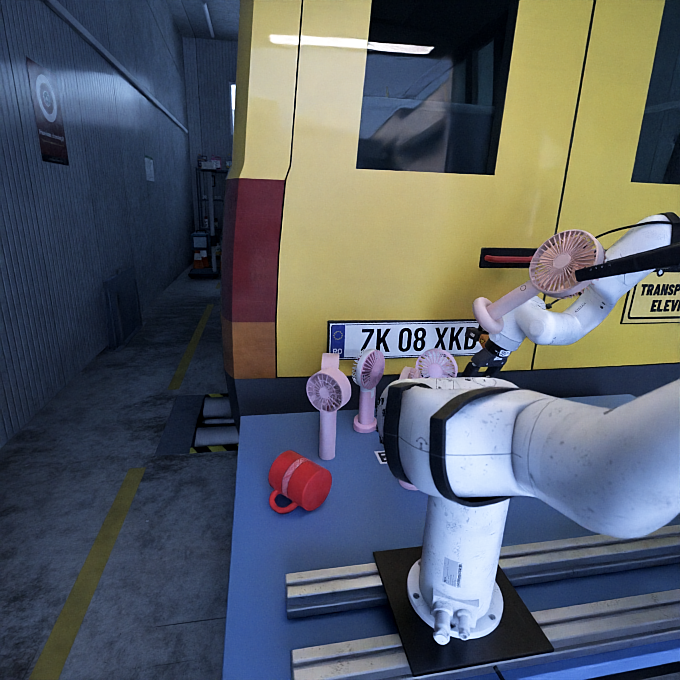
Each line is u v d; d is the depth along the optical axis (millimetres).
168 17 7038
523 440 334
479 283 1291
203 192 9233
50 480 2038
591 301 931
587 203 1277
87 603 1431
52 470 2112
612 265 556
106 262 3918
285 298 1218
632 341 1461
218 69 8611
